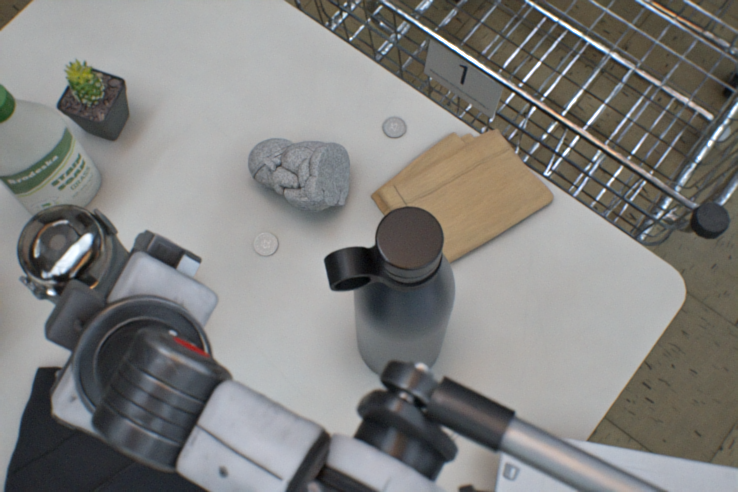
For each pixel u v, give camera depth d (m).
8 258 0.890
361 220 0.899
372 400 0.347
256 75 0.958
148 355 0.372
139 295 0.454
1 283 0.881
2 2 2.018
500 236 0.891
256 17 0.983
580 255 0.883
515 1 1.998
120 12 0.988
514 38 1.965
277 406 0.379
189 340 0.461
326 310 0.867
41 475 0.804
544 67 1.939
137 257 0.480
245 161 0.923
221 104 0.946
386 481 0.351
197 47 0.971
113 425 0.369
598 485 0.321
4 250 0.893
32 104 0.775
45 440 0.815
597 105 1.905
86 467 0.816
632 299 0.867
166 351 0.371
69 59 0.968
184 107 0.946
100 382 0.416
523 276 0.876
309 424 0.374
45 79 0.960
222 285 0.877
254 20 0.982
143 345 0.376
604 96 1.913
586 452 0.328
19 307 0.872
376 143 0.928
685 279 1.770
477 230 0.873
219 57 0.966
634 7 1.989
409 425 0.340
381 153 0.924
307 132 0.933
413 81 1.931
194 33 0.977
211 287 0.877
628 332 0.856
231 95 0.950
